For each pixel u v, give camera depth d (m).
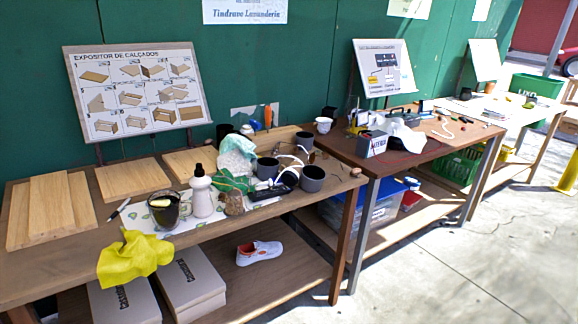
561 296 1.759
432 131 1.813
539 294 1.766
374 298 1.697
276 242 1.672
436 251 2.054
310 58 1.702
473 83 2.831
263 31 1.485
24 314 0.743
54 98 1.127
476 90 2.818
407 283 1.801
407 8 1.962
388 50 1.894
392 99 2.249
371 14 1.816
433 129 1.870
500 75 2.626
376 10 1.825
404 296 1.717
